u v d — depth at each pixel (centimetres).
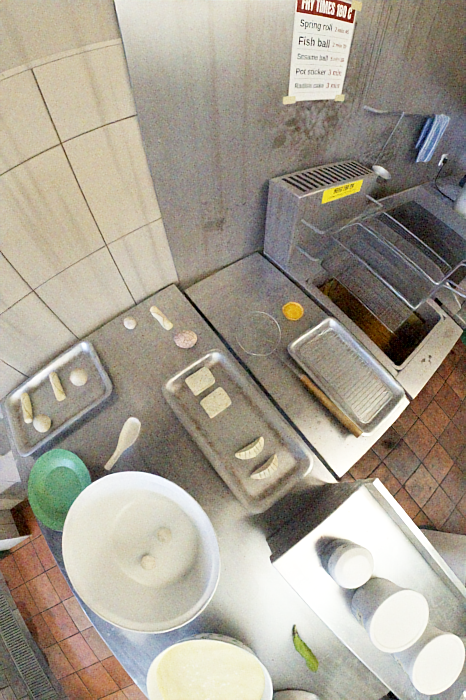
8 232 35.4
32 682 68.0
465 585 60.8
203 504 49.7
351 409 61.5
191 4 21.4
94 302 63.3
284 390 66.2
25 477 49.6
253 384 61.5
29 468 50.7
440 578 28.4
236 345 71.7
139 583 40.8
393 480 130.7
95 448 54.1
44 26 15.5
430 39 41.8
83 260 52.2
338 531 33.5
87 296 60.3
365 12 30.9
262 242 87.8
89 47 20.8
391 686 20.6
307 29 31.7
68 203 40.1
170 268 72.5
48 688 68.5
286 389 66.3
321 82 45.3
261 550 45.5
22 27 14.2
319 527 33.9
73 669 76.6
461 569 66.4
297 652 34.8
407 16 33.6
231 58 32.6
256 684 27.3
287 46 34.2
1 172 27.2
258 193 68.3
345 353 70.8
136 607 34.3
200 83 34.7
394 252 64.6
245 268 84.5
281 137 55.6
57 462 50.7
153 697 24.1
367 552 27.2
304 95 47.0
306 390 66.2
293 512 49.0
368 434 58.0
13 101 20.7
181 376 60.3
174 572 42.8
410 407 150.3
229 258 84.0
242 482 51.7
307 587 29.8
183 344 63.9
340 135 64.7
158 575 42.3
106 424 56.7
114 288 64.5
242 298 78.9
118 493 44.9
